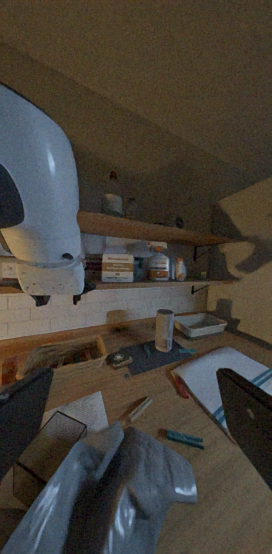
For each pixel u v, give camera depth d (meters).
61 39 0.488
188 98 0.647
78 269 0.225
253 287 0.752
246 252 0.789
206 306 1.024
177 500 0.190
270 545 0.175
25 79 0.529
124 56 0.523
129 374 0.443
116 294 0.733
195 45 0.492
